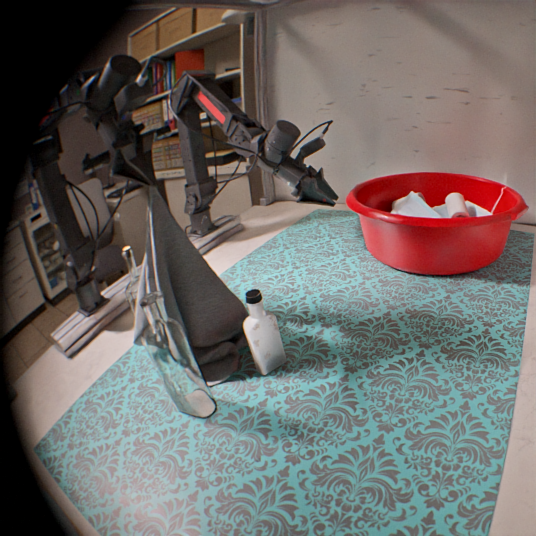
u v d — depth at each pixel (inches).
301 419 17.84
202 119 73.05
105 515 10.82
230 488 13.93
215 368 20.38
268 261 32.56
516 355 22.43
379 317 25.52
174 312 17.79
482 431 17.60
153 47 62.61
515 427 17.84
